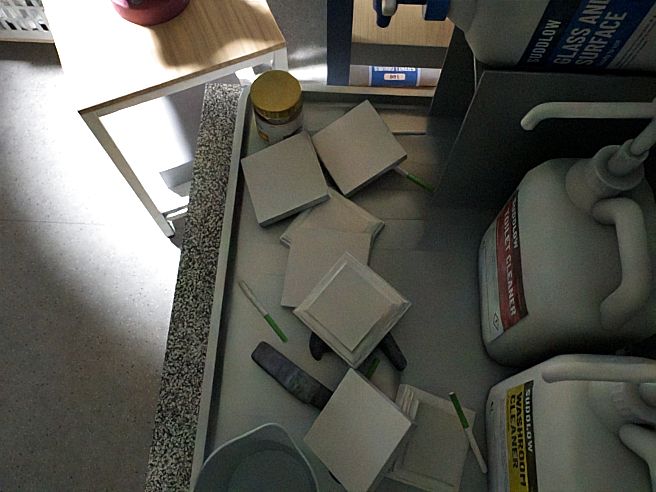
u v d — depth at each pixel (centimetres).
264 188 76.8
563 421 48.0
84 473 150.5
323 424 65.2
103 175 181.7
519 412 55.6
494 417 63.9
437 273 75.5
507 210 63.3
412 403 63.7
